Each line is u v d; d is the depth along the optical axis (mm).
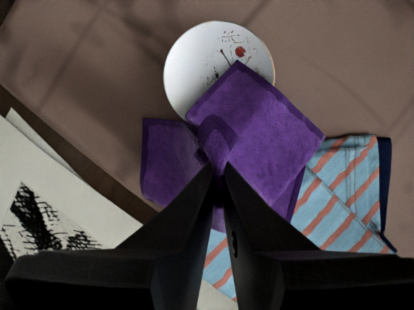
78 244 274
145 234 78
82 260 51
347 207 231
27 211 275
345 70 231
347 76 231
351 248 231
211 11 235
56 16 248
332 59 231
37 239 278
